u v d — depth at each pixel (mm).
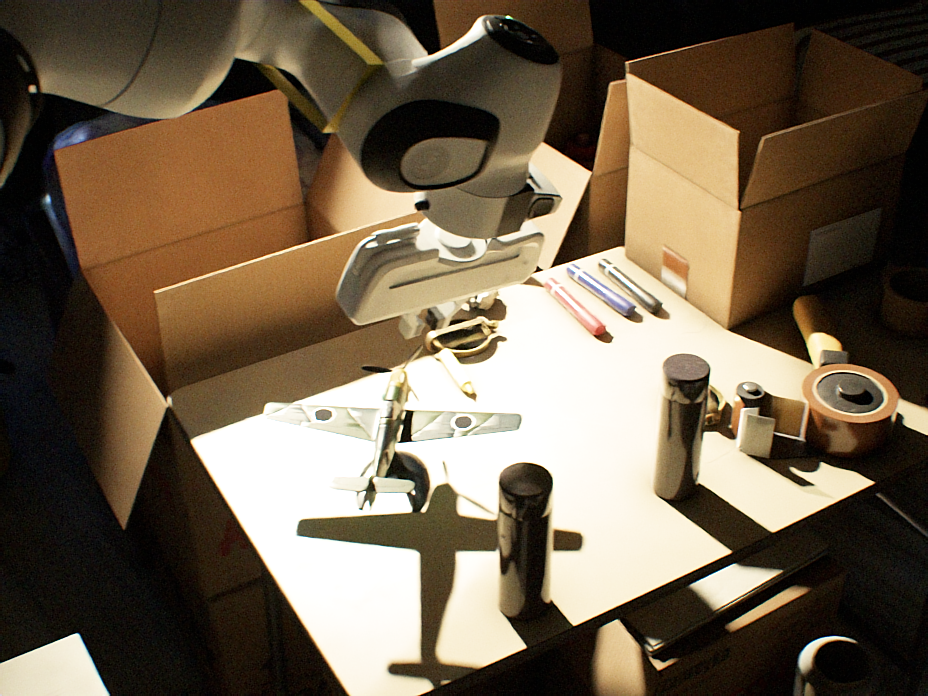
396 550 1238
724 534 1251
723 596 1742
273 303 1514
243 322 1506
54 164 2074
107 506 2381
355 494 1307
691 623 1702
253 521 1273
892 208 1615
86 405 1714
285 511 1286
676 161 1523
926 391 1440
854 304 1593
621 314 1578
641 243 1647
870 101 1609
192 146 1827
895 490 2396
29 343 2836
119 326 1879
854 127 1464
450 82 956
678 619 1708
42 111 3237
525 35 991
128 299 1866
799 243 1540
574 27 2059
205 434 1389
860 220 1587
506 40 967
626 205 1764
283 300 1520
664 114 1500
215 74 820
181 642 2098
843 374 1381
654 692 1593
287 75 3248
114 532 2321
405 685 1098
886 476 1318
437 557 1230
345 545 1245
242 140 1864
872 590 2179
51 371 1832
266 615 1624
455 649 1132
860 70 1615
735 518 1270
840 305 1591
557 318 1572
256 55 969
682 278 1591
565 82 2092
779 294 1568
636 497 1299
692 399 1219
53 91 775
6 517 2352
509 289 1628
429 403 1433
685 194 1532
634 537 1250
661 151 1542
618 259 1687
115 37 754
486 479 1325
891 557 2245
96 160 1758
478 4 1955
